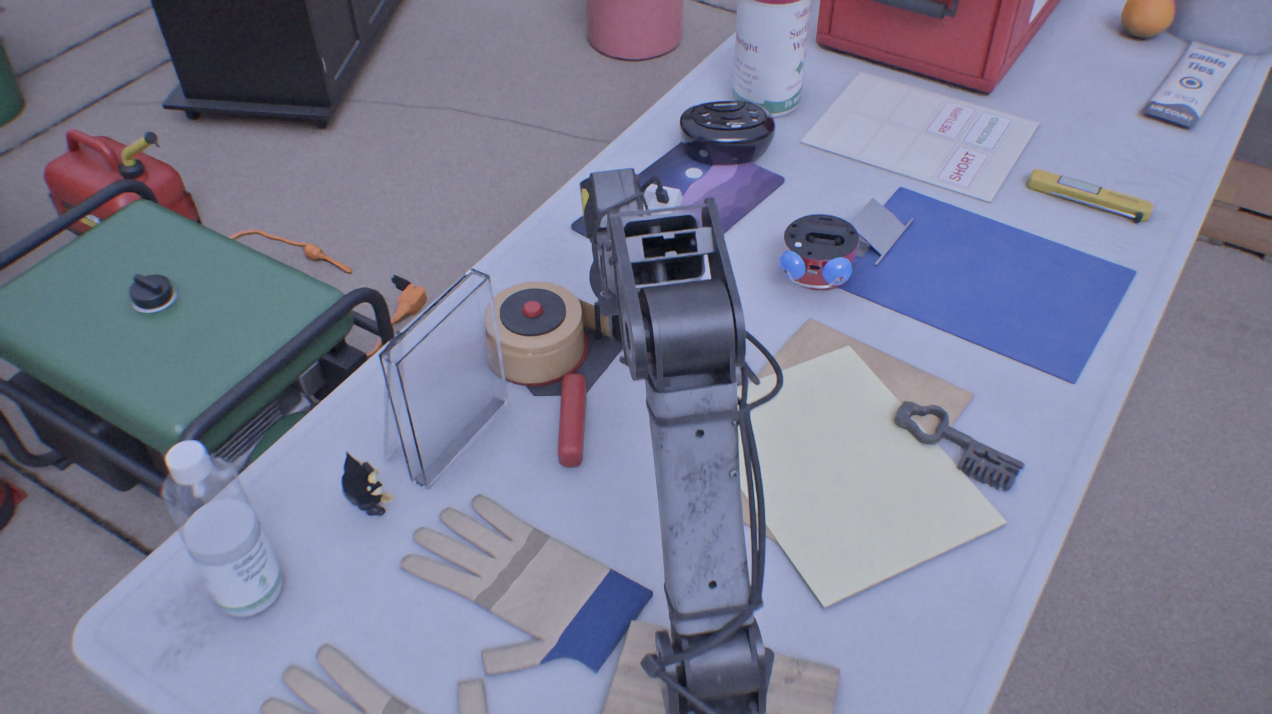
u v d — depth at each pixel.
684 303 0.741
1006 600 1.031
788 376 1.227
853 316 1.305
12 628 1.866
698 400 0.760
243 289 1.800
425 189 2.721
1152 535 1.974
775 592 1.040
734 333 0.752
